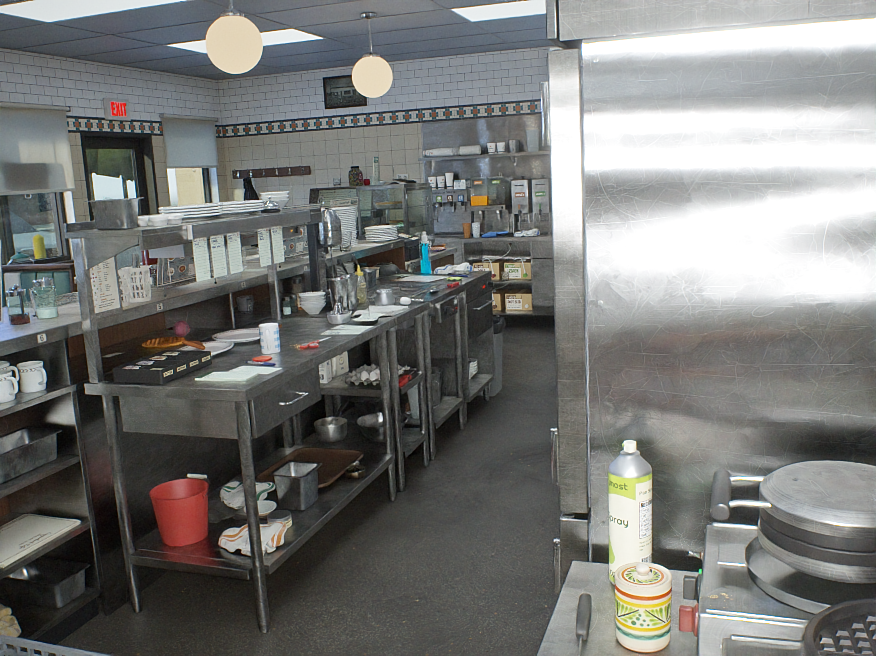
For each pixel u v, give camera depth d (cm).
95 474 292.6
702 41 118.7
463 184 834.5
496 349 565.5
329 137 903.4
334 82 888.3
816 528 97.9
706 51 118.8
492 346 555.2
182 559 288.8
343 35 692.4
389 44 750.2
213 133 923.8
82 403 286.3
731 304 124.6
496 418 518.8
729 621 99.7
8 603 286.6
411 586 311.1
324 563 333.5
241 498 332.6
